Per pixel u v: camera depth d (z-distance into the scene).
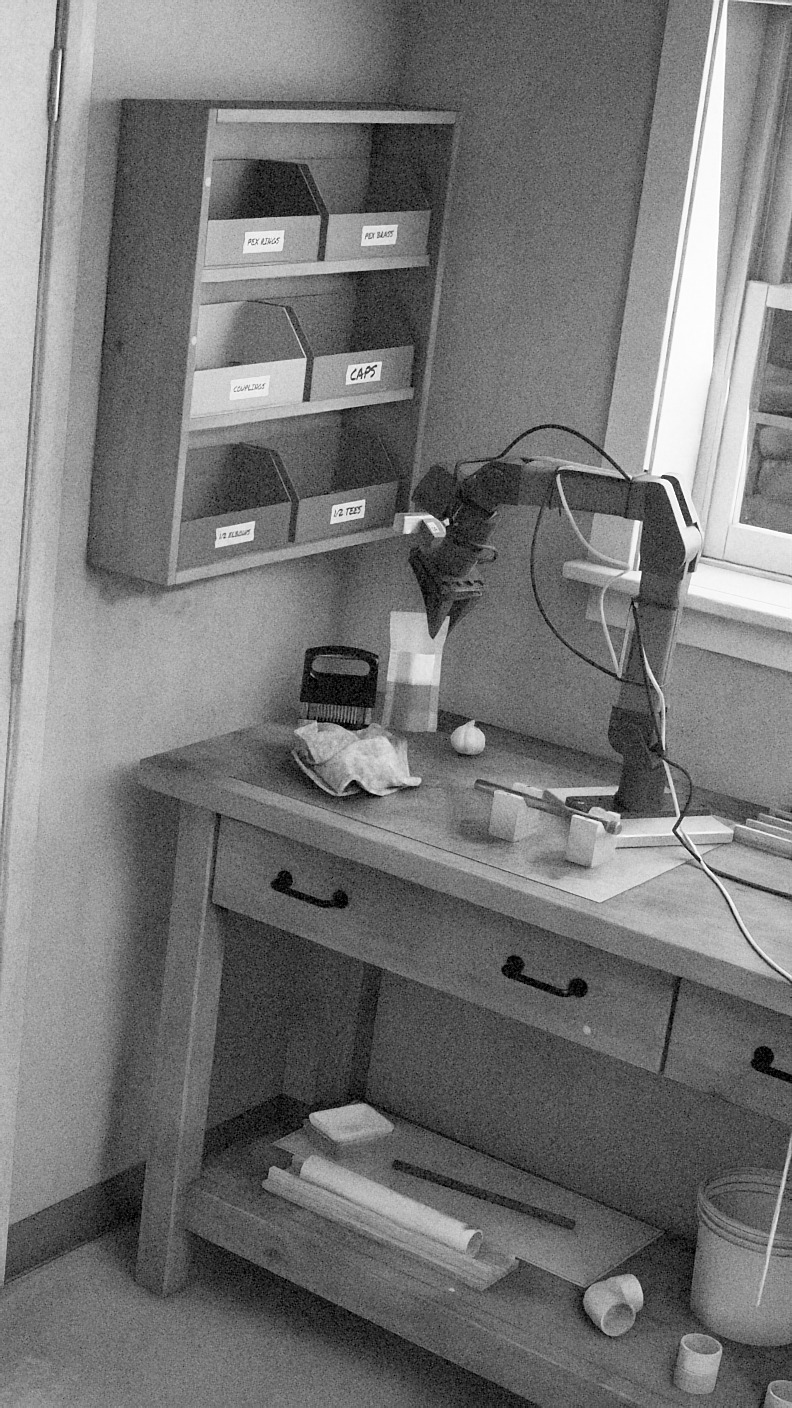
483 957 3.069
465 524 3.210
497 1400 3.402
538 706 3.565
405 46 3.475
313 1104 3.877
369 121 3.216
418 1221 3.399
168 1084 3.507
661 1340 3.214
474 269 3.477
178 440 3.112
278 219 3.152
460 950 3.093
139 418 3.151
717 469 3.433
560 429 3.108
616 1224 3.516
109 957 3.595
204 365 3.310
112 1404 3.337
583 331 3.375
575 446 3.425
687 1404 3.067
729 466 3.419
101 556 3.252
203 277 3.072
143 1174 3.836
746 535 3.424
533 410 3.460
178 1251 3.604
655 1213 3.613
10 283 3.007
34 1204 3.639
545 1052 3.692
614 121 3.268
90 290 3.121
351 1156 3.661
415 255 3.418
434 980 3.133
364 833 3.114
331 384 3.353
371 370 3.416
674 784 3.394
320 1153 3.678
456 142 3.385
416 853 3.054
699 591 3.304
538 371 3.440
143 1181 3.843
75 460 3.199
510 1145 3.778
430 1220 3.390
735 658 3.320
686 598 3.299
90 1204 3.747
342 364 3.358
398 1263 3.373
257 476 3.393
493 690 3.616
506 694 3.601
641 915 2.894
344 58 3.381
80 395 3.168
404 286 3.490
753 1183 3.317
